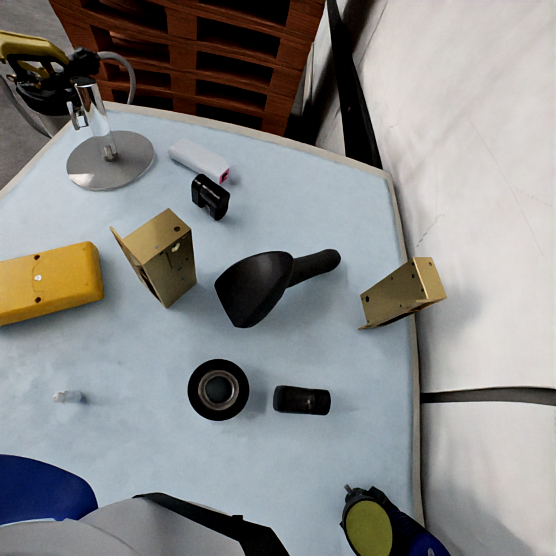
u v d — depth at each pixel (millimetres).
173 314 262
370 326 297
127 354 232
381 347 302
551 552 157
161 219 188
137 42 1159
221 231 323
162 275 204
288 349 275
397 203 477
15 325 210
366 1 902
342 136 924
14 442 172
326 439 238
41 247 253
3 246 240
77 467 175
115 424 199
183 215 320
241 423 229
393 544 137
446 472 226
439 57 382
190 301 273
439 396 285
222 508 187
